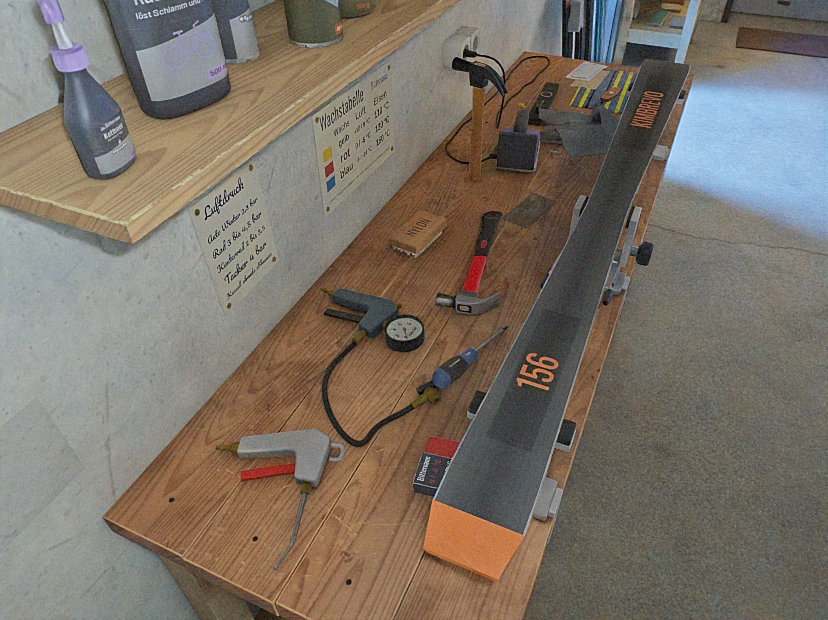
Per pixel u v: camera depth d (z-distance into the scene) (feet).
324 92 2.135
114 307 2.464
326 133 3.561
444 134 5.325
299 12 2.292
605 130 5.318
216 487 2.811
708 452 6.254
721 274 8.377
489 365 3.354
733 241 8.937
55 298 2.203
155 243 2.574
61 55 1.452
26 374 2.178
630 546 5.523
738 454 6.233
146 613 3.218
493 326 3.582
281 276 3.539
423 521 2.675
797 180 10.182
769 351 7.295
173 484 2.825
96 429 2.551
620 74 6.327
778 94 12.731
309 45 2.366
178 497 2.775
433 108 4.942
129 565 2.985
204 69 1.907
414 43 4.309
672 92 4.634
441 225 4.190
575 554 5.474
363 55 2.314
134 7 1.683
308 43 2.363
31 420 2.248
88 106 1.526
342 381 3.279
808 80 13.252
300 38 2.359
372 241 4.221
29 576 2.436
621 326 7.640
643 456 6.227
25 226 2.025
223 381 3.292
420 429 3.040
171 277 2.716
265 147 3.081
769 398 6.766
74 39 2.006
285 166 3.283
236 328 3.271
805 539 5.554
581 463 6.174
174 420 3.002
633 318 7.745
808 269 8.437
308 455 2.849
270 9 2.741
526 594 2.438
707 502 5.838
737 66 13.882
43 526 2.433
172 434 3.017
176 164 1.704
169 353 2.838
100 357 2.467
